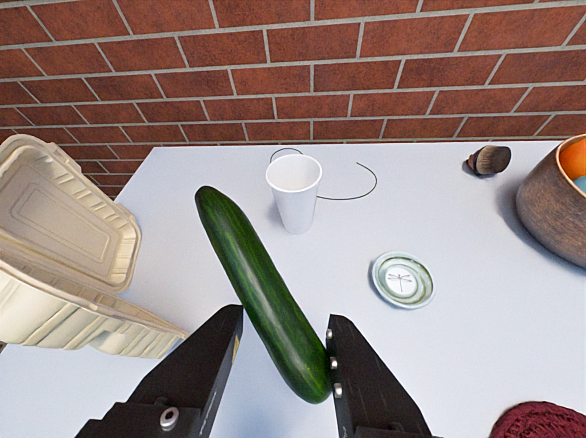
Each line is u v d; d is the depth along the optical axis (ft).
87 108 2.312
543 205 1.120
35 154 0.941
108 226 1.307
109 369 1.047
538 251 1.227
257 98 2.067
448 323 1.050
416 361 0.972
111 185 3.337
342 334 0.448
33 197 0.929
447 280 1.171
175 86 2.044
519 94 1.844
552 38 1.541
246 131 2.366
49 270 0.826
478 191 1.514
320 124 2.224
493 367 0.938
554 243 1.121
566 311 1.041
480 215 1.397
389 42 1.640
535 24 1.491
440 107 1.985
